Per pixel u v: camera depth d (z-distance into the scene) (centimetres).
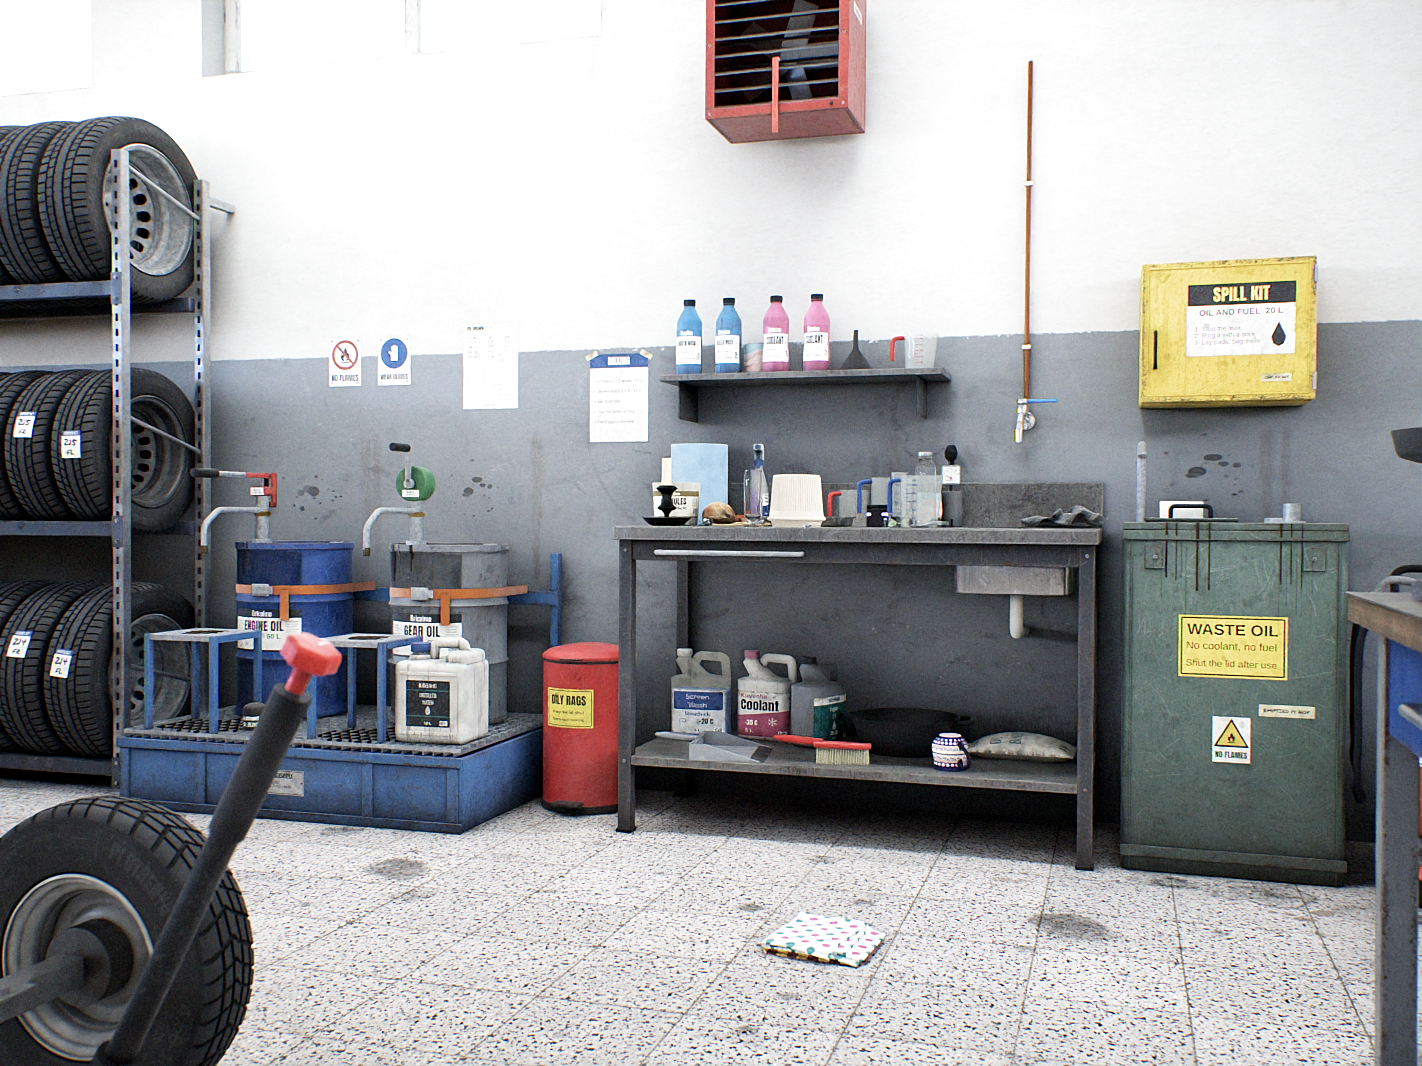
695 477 420.8
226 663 499.1
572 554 457.4
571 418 456.7
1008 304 413.1
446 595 422.5
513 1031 240.1
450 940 291.0
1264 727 342.3
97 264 442.2
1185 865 348.4
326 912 311.1
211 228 498.0
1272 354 371.1
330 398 484.4
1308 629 338.9
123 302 439.6
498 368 464.3
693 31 441.7
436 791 389.0
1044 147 409.3
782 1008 251.9
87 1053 202.3
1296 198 388.8
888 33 422.8
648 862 356.7
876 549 367.4
